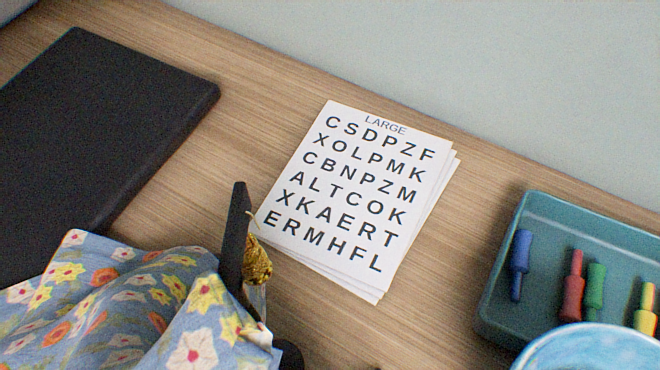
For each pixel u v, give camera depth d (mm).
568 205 325
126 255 329
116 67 414
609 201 356
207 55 449
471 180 369
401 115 404
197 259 303
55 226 337
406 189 360
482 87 353
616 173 345
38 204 346
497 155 380
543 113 341
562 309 303
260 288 296
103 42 431
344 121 395
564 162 364
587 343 230
